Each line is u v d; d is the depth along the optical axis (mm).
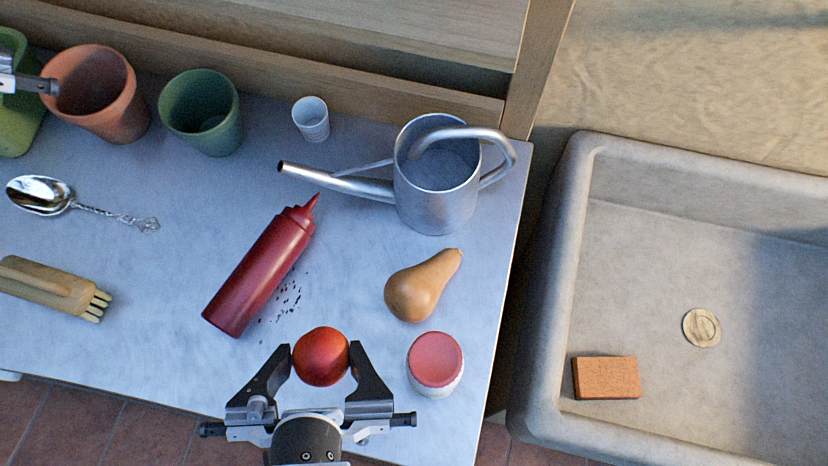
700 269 931
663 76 715
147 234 768
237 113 747
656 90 743
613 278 924
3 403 1511
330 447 443
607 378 842
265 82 804
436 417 693
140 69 853
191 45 765
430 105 759
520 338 905
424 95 742
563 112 833
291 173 660
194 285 747
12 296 741
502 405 1124
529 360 762
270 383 517
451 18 451
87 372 709
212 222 777
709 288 920
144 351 718
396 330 728
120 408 1505
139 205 784
